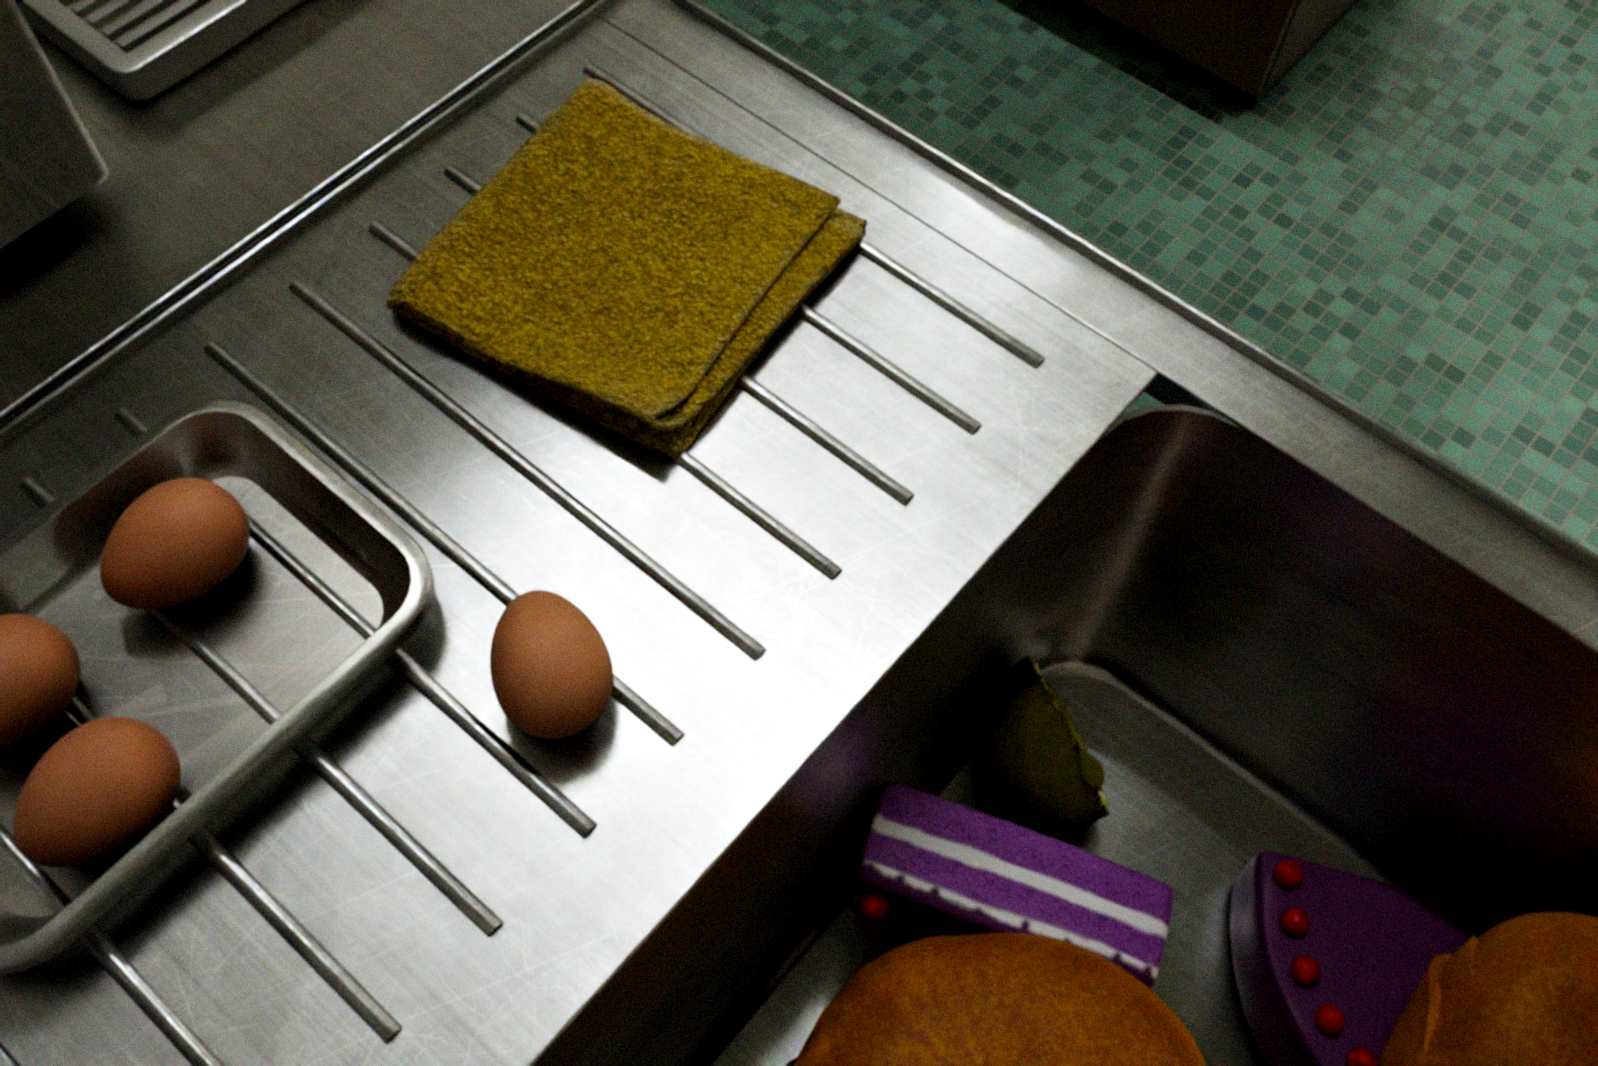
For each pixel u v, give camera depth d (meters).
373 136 0.659
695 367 0.576
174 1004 0.462
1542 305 1.713
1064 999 0.550
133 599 0.506
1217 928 0.715
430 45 0.690
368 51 0.687
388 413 0.581
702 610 0.535
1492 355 1.673
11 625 0.484
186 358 0.593
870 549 0.552
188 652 0.524
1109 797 0.749
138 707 0.512
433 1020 0.461
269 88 0.674
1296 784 0.736
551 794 0.497
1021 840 0.621
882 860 0.610
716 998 0.626
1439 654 0.596
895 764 0.639
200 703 0.513
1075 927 0.607
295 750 0.505
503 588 0.538
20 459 0.567
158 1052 0.454
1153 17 1.791
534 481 0.563
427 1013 0.462
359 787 0.498
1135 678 0.775
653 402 0.557
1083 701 0.777
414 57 0.686
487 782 0.502
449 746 0.508
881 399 0.588
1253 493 0.608
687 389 0.569
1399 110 1.877
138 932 0.473
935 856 0.614
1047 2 1.973
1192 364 0.600
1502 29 1.960
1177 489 0.637
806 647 0.530
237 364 0.589
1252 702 0.714
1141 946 0.607
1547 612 0.543
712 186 0.627
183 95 0.670
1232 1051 0.685
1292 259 1.744
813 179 0.650
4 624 0.484
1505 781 0.622
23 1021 0.458
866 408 0.586
